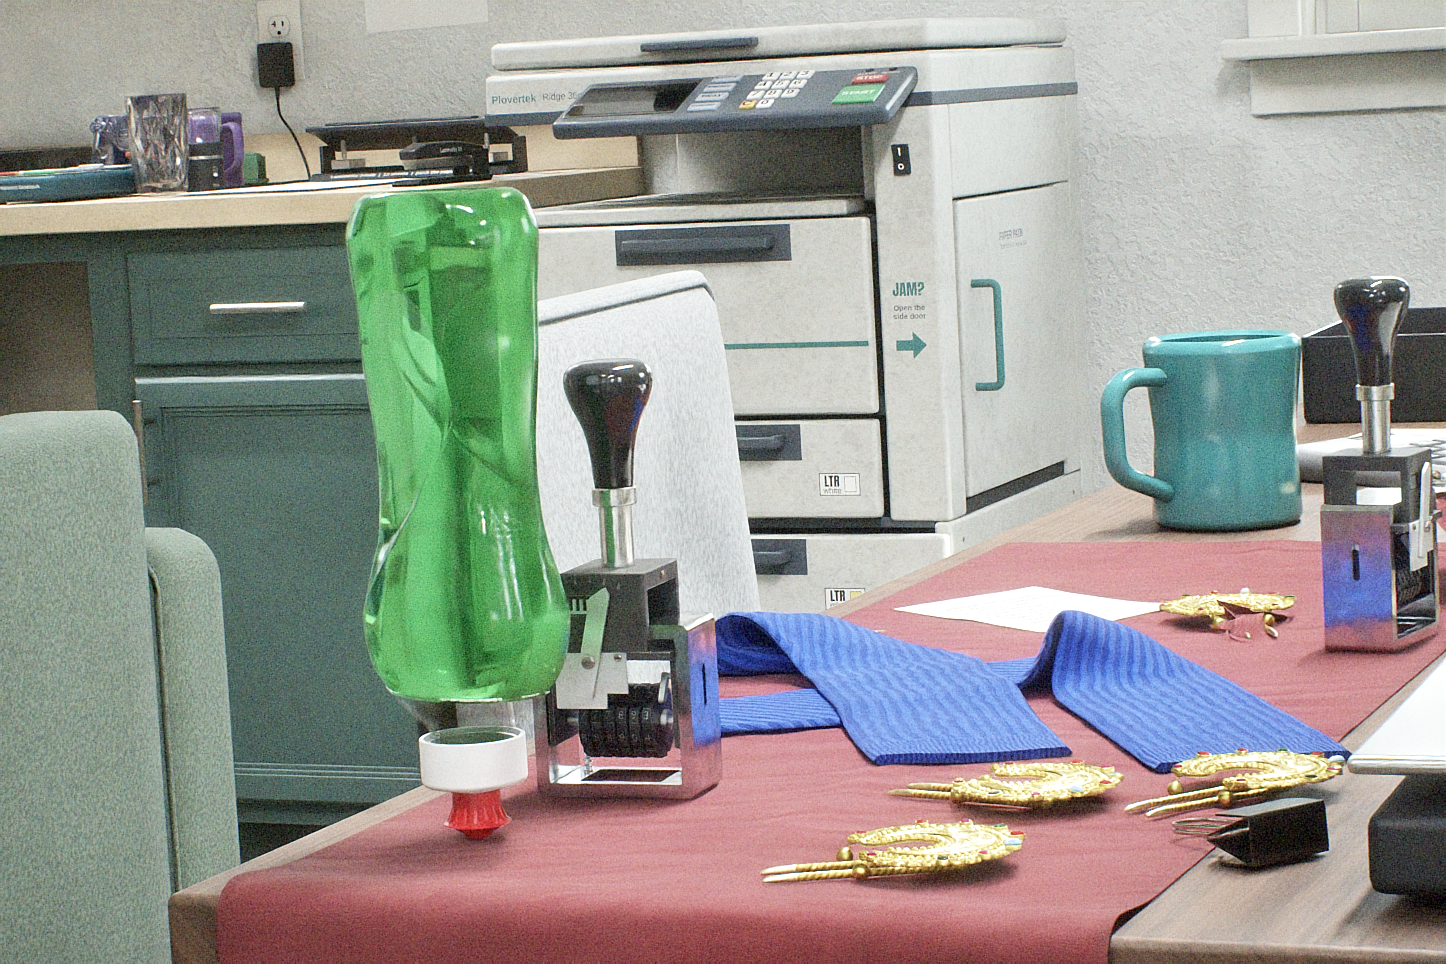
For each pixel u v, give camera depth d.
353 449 4.365
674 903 1.081
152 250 4.454
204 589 3.443
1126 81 4.534
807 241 4.026
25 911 3.163
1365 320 1.472
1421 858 1.025
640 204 4.249
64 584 3.222
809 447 4.056
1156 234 4.544
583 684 1.244
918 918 1.047
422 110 4.927
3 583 3.132
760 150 4.606
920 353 4.013
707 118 3.962
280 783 4.455
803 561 4.076
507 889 1.107
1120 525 1.938
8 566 3.140
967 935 1.037
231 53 5.033
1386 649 1.468
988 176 4.154
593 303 1.851
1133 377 1.878
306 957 1.122
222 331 4.405
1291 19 4.425
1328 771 1.191
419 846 1.194
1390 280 1.471
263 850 4.589
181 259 4.419
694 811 1.227
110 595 3.296
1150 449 4.582
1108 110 4.548
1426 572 1.509
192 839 3.427
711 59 4.117
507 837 1.201
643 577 1.236
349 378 4.345
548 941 1.088
